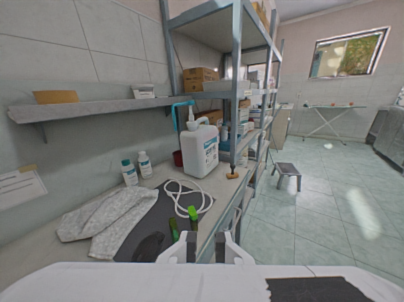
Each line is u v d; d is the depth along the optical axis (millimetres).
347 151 2805
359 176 2014
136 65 662
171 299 61
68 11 450
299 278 71
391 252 1085
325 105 3208
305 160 2539
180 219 461
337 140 3408
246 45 1115
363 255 1075
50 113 337
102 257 356
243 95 733
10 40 371
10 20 366
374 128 3017
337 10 2730
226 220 540
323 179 1988
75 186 527
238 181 646
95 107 411
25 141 409
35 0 393
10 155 391
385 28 2550
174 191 597
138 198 496
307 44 3128
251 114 1624
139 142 723
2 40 361
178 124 931
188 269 76
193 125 598
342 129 3307
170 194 563
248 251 1142
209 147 663
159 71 774
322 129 3514
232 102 674
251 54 1395
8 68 375
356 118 3114
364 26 2627
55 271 74
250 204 1615
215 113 1104
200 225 439
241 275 73
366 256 1068
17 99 385
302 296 62
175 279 70
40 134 423
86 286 66
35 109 317
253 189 1652
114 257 361
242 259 93
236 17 545
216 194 570
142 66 687
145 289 65
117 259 356
